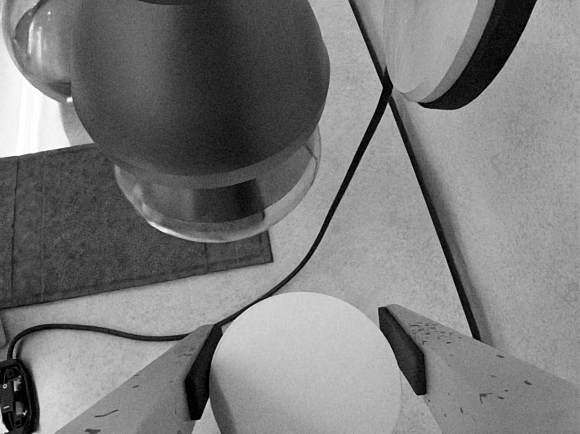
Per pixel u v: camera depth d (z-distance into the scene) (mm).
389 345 92
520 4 97
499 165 369
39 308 389
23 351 373
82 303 394
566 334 316
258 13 139
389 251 436
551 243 319
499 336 410
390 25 161
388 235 443
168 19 129
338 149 482
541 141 312
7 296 388
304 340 92
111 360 376
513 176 352
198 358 86
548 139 304
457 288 481
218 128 151
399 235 444
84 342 380
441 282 426
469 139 408
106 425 55
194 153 157
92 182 442
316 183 462
